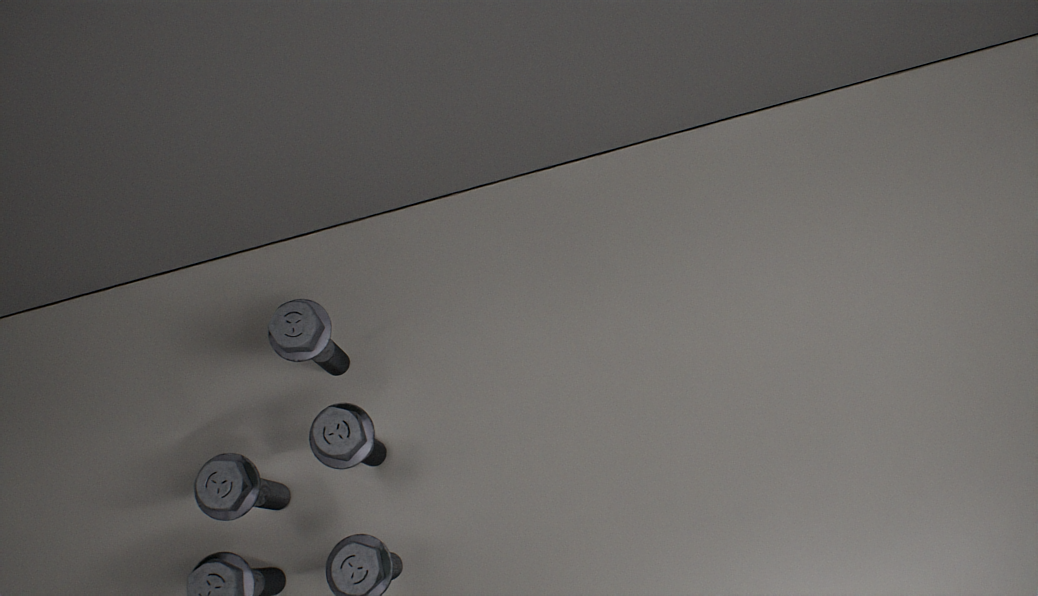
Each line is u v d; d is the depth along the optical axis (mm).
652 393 579
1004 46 630
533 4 428
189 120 440
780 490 564
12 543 564
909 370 580
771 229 603
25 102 392
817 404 576
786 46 543
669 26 482
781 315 589
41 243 517
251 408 581
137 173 473
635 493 565
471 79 477
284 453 574
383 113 485
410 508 565
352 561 457
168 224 538
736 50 530
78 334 594
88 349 592
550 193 611
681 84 552
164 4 358
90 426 580
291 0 377
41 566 561
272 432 577
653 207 607
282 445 576
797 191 608
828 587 551
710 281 595
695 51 517
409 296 596
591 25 460
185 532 564
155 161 467
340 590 454
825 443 571
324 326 496
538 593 553
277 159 501
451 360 586
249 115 451
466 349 588
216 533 564
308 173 527
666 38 494
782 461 568
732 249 600
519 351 587
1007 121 617
